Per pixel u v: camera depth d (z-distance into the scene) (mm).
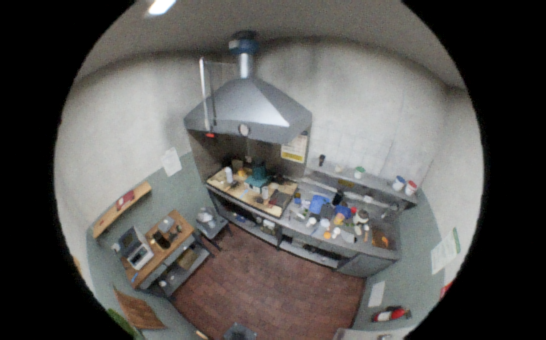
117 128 564
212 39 760
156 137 983
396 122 773
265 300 1141
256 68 1192
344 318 729
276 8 371
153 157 1008
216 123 954
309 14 399
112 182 604
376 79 695
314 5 284
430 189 606
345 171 1217
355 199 1373
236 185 1677
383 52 494
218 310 944
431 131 528
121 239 608
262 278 1418
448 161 348
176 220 1215
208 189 1818
